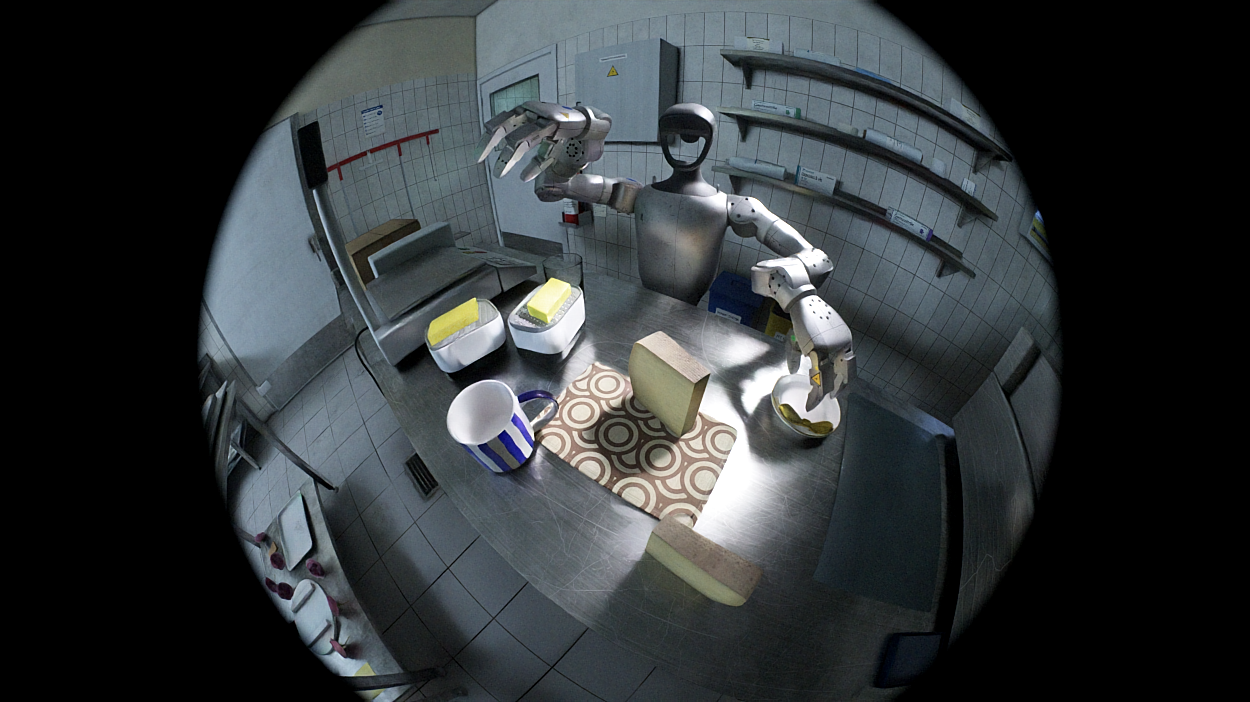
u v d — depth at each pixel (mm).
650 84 1061
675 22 833
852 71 508
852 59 537
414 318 447
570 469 338
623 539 276
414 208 1990
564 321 436
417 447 340
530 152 2017
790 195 1250
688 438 369
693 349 504
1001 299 618
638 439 369
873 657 115
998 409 192
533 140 265
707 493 312
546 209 2350
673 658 174
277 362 1143
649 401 387
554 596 223
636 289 654
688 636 192
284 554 403
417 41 900
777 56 651
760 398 422
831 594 199
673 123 417
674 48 946
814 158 1040
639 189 565
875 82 477
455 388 428
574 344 511
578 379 445
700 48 912
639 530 284
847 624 164
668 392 339
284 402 1252
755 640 179
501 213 2741
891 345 1310
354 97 845
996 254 551
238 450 577
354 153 1184
